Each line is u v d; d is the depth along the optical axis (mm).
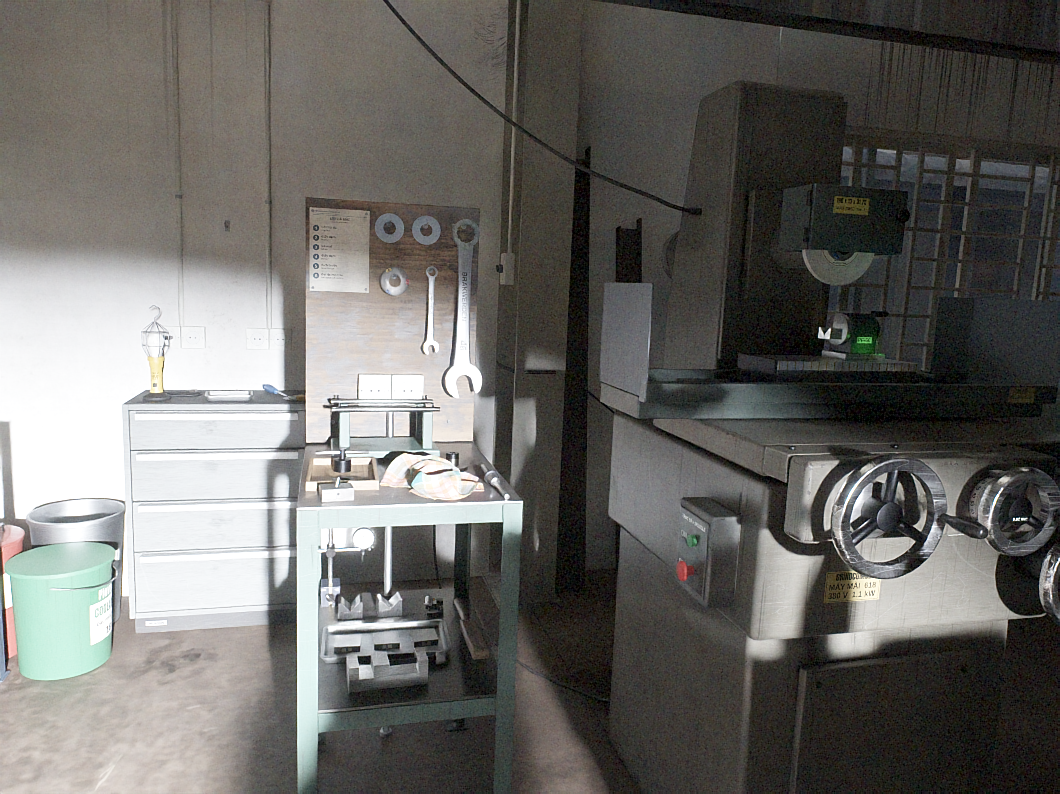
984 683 1615
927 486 1182
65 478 2923
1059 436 1530
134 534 2655
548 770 2059
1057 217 3938
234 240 2944
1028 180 3816
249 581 2777
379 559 3275
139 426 2607
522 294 2886
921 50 3545
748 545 1408
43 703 2277
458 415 2117
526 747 2157
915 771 1575
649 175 3313
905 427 1563
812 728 1493
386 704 1585
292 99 2919
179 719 2224
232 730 2181
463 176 3120
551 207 2863
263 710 2287
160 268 2895
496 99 3106
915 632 1556
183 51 2805
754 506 1389
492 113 3110
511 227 2951
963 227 3825
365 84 2975
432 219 1999
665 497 1756
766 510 1361
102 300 2863
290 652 2645
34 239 2778
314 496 1551
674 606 1777
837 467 1215
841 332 1718
